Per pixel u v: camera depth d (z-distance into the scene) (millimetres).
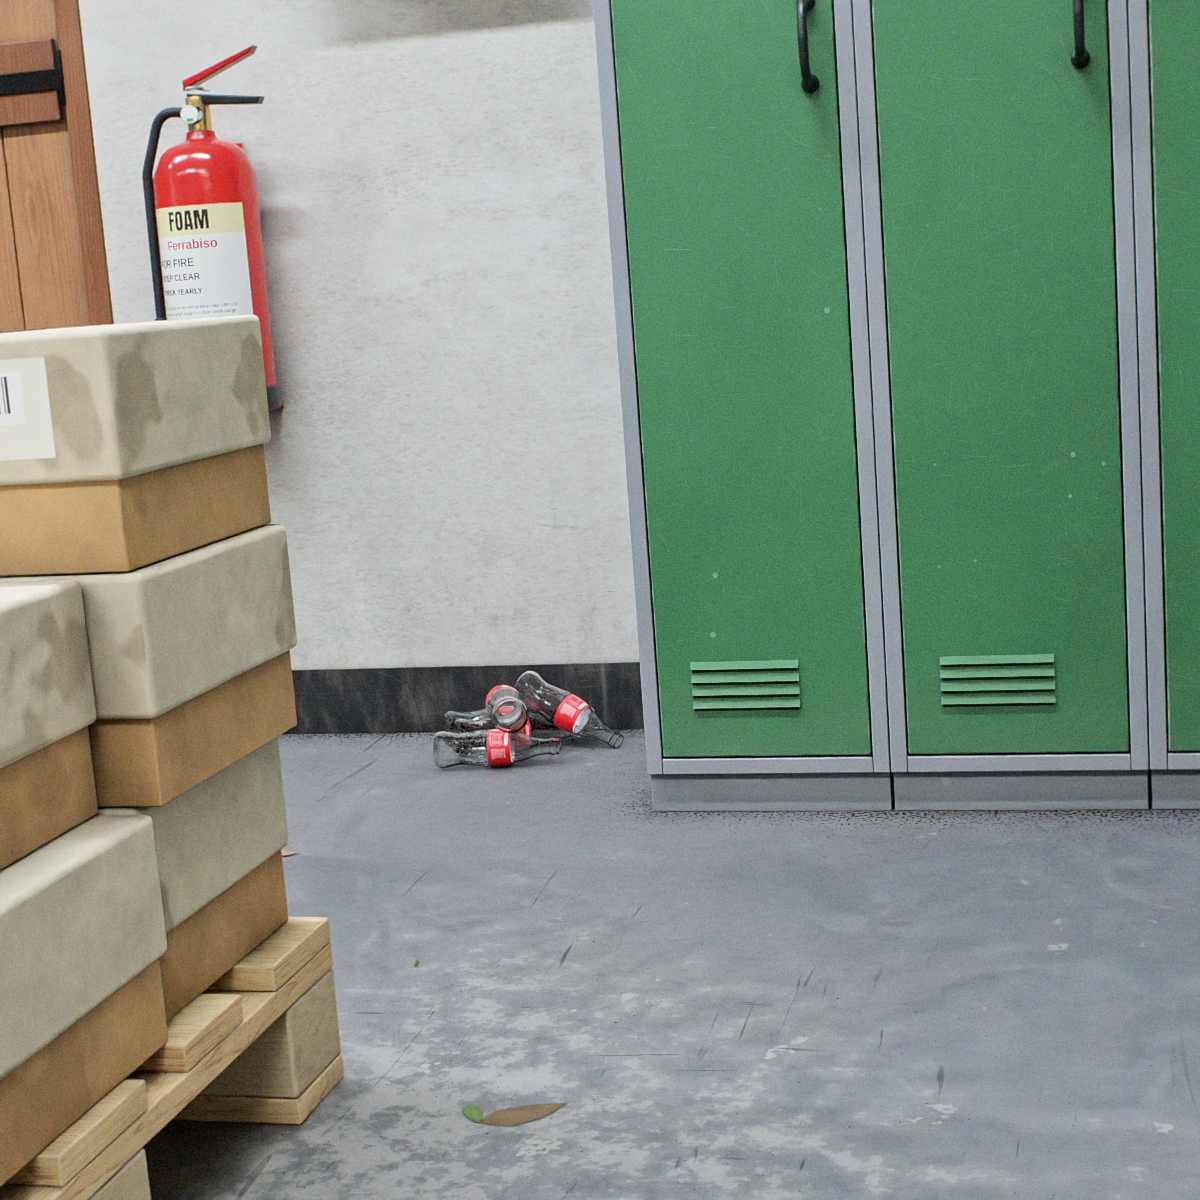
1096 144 2188
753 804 2431
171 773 1424
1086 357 2231
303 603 3008
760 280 2304
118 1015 1352
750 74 2264
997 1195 1405
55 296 3033
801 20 2197
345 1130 1595
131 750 1406
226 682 1515
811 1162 1479
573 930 2042
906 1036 1703
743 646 2388
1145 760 2297
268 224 2912
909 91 2225
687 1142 1528
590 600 2897
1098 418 2240
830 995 1810
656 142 2303
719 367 2333
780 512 2347
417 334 2888
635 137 2308
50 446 1371
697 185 2301
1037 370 2247
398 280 2880
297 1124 1612
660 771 2441
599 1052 1718
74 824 1370
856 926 1991
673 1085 1637
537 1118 1590
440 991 1894
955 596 2315
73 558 1389
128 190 2955
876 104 2249
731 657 2394
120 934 1346
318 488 2968
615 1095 1625
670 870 2221
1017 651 2310
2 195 3024
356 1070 1717
